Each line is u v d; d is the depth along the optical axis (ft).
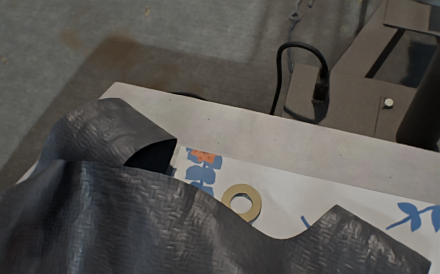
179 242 0.924
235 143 1.161
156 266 0.928
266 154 1.145
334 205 1.044
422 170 1.102
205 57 4.460
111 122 1.107
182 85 4.366
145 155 1.156
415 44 4.362
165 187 0.971
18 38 4.716
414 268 0.935
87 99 4.385
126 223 0.974
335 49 4.397
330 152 1.135
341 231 1.000
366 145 1.135
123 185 0.984
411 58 4.309
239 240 0.933
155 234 0.944
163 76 4.416
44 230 0.971
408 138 2.376
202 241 0.913
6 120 4.369
